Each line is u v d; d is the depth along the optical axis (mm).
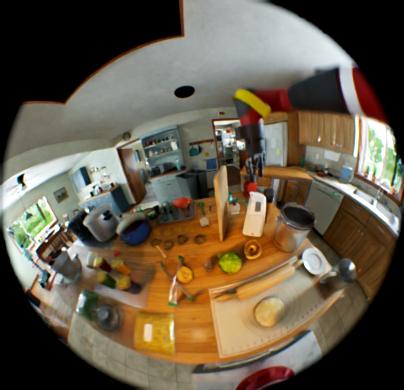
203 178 2140
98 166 2466
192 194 2065
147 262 453
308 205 1173
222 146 5291
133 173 3238
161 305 262
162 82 805
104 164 2484
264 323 136
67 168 1851
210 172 3022
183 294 310
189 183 1941
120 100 816
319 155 1084
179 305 266
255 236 518
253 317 178
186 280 359
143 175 5505
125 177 2788
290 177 987
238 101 229
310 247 320
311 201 1103
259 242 476
